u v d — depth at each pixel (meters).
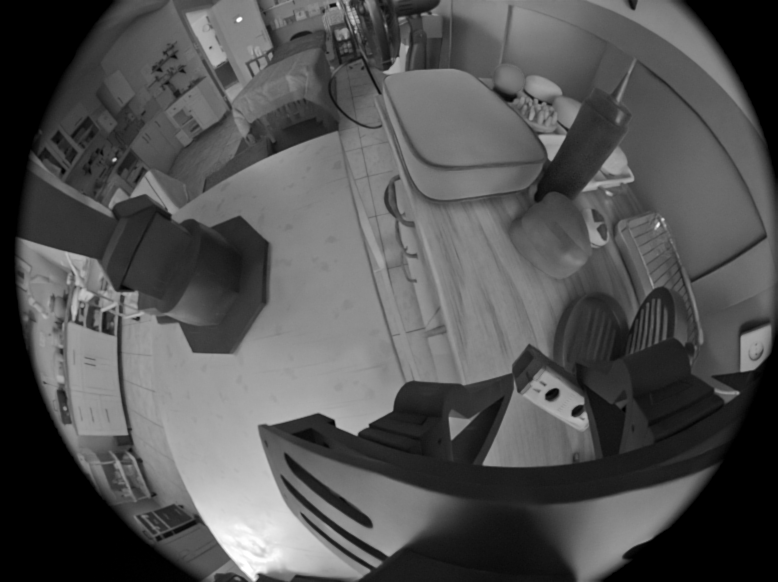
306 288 0.228
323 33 1.600
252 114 1.131
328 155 0.314
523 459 0.134
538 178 0.270
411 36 0.447
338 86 2.051
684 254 0.163
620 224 0.216
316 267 0.237
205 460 0.127
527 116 0.283
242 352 0.200
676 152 0.132
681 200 0.153
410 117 0.228
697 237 0.127
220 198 0.307
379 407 0.175
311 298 0.223
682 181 0.139
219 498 0.097
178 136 1.908
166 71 1.023
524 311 0.200
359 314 0.213
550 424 0.146
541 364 0.073
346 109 1.755
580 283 0.204
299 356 0.198
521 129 0.210
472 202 0.257
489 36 0.486
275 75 1.070
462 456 0.060
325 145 0.326
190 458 0.122
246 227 0.260
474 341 0.194
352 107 1.761
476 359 0.187
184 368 0.187
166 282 0.149
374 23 0.273
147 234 0.115
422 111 0.228
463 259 0.229
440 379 0.681
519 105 0.289
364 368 0.191
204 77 1.491
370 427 0.052
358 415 0.172
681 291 0.154
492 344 0.191
